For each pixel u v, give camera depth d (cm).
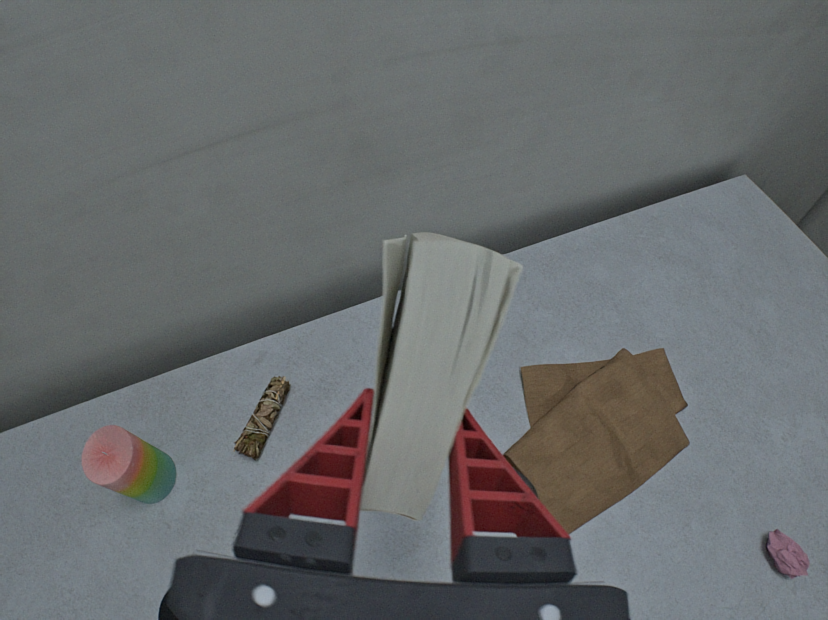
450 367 16.1
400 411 16.4
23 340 47.3
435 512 46.3
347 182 49.7
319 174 47.3
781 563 38.1
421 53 39.8
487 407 52.9
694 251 65.8
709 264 64.3
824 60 61.1
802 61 59.2
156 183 40.0
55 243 39.6
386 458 16.8
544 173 60.9
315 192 49.1
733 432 49.2
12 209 34.4
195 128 37.3
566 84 48.8
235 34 32.0
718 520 43.4
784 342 55.9
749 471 46.1
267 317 63.8
